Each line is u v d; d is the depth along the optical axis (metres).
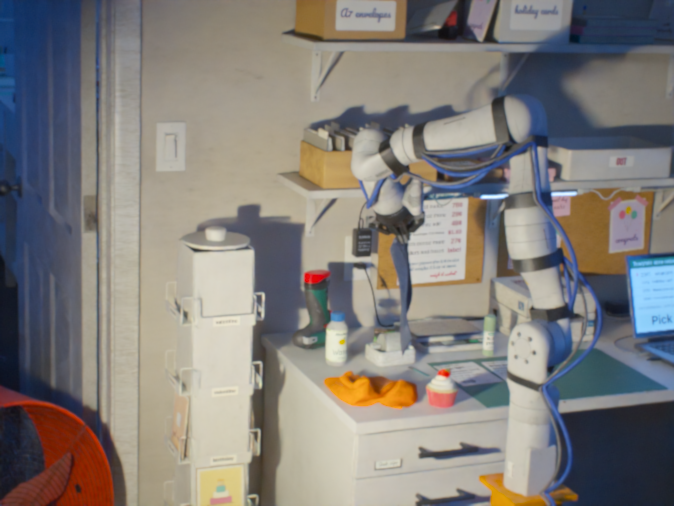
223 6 3.004
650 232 3.592
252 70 3.066
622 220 3.538
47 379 3.646
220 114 3.063
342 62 3.144
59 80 3.288
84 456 3.018
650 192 3.550
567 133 3.420
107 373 3.156
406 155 2.526
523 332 2.430
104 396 3.177
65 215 3.336
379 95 3.200
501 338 3.283
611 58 3.415
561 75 3.373
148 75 2.979
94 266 3.172
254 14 3.036
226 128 3.077
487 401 2.831
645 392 2.936
